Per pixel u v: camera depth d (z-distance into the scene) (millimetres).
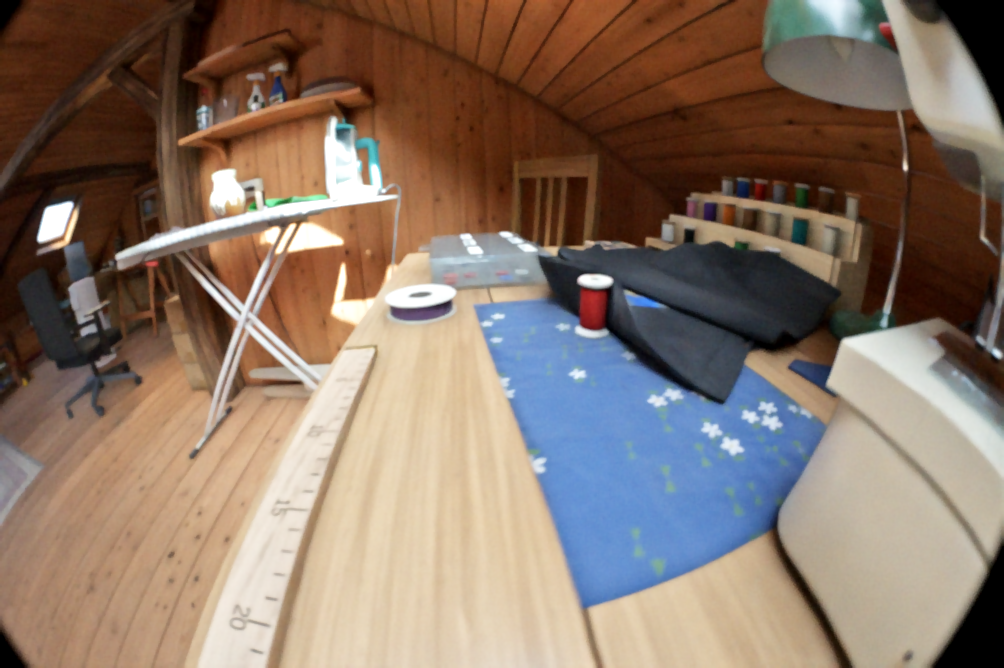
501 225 1406
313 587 86
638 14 425
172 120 912
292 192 1277
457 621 79
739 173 744
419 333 284
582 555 98
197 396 1495
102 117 1834
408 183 1312
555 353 238
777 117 424
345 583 89
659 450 141
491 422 173
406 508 123
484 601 86
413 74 1129
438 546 106
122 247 3837
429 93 1168
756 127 510
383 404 190
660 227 1440
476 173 1315
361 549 103
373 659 65
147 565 554
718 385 175
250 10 874
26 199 1259
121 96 1888
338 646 67
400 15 881
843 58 75
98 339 1268
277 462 143
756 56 325
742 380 184
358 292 1476
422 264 543
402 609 83
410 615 81
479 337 272
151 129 2929
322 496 123
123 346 2199
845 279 253
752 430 140
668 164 1049
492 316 311
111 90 1652
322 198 1007
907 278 366
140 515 719
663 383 192
